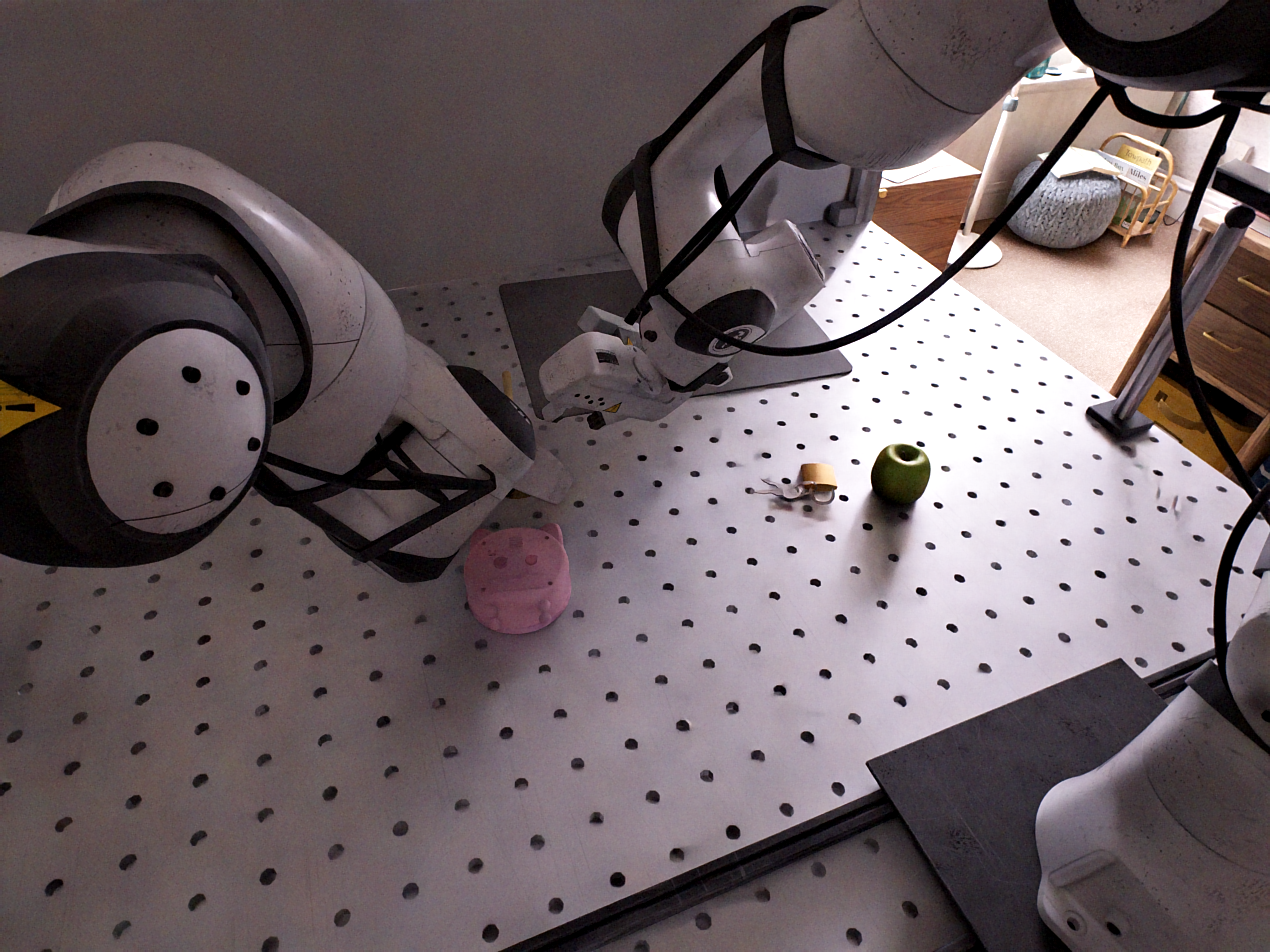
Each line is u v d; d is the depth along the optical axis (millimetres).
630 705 704
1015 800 620
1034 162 3341
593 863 601
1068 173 3154
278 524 860
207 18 933
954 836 598
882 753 675
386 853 603
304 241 353
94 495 217
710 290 610
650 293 598
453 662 733
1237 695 351
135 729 675
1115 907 524
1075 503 917
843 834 605
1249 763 422
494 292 1253
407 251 1219
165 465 229
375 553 570
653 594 800
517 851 606
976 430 1016
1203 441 1984
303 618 767
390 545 575
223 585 795
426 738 675
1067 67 3346
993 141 3045
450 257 1252
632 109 1205
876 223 2725
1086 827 542
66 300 213
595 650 750
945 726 696
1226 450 471
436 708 710
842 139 464
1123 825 511
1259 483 1886
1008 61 405
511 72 1102
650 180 614
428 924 567
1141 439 1010
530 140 1177
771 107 495
